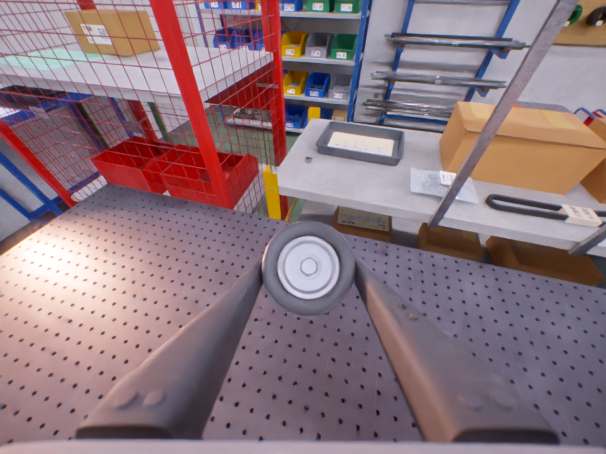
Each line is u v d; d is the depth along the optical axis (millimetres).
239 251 538
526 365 380
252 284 127
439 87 2438
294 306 138
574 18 1798
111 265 511
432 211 570
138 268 506
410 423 330
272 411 339
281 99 1014
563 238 512
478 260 881
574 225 539
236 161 1212
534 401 348
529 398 350
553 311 443
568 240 510
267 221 608
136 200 661
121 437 52
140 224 597
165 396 58
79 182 1902
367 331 416
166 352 73
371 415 336
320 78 2617
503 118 379
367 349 396
